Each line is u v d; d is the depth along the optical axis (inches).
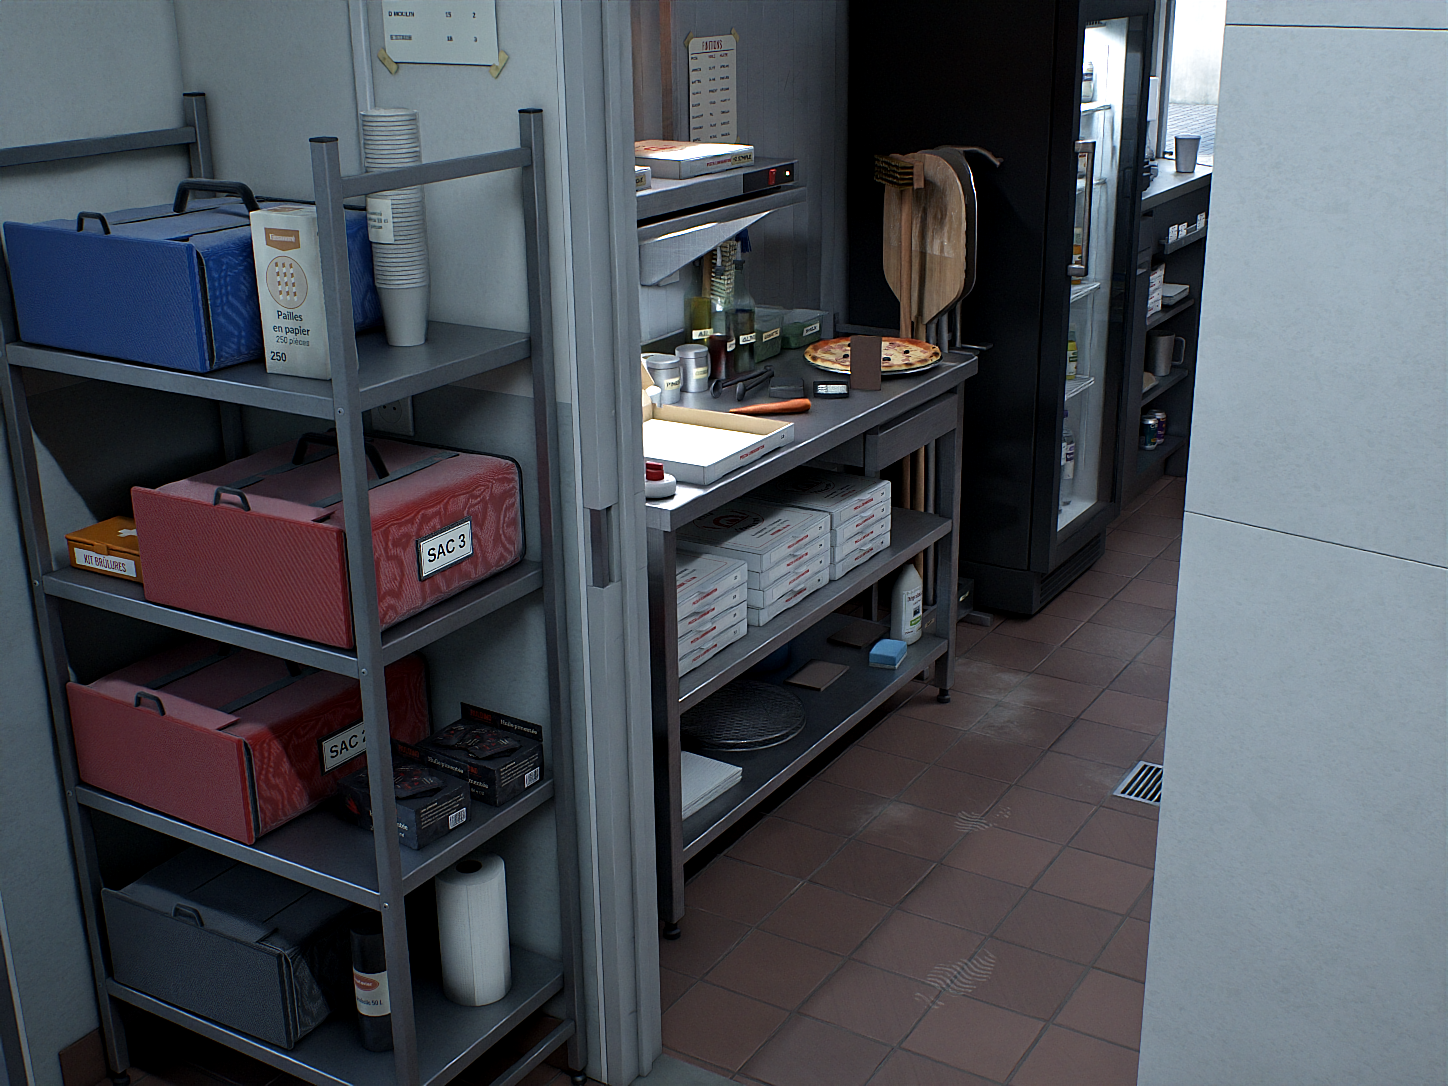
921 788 154.03
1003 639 186.57
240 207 101.26
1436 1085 78.08
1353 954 79.17
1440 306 68.84
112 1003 112.64
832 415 140.64
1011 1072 115.33
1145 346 232.50
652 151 137.89
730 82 162.42
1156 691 173.24
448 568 96.46
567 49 91.79
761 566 137.16
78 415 105.18
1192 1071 87.11
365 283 98.03
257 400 87.72
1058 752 160.65
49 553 102.45
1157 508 228.77
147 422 109.82
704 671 130.48
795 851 143.62
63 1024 112.15
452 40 95.51
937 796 152.56
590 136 93.21
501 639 107.42
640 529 104.13
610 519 101.45
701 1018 121.40
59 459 104.52
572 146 93.48
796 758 144.22
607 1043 113.28
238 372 90.24
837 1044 118.36
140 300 90.29
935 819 148.60
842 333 191.21
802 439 133.96
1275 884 80.98
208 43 105.54
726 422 136.21
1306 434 74.06
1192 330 234.76
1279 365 74.06
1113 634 187.56
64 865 110.04
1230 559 78.08
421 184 86.55
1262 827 80.64
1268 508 76.16
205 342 88.98
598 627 102.84
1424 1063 78.20
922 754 160.50
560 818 107.74
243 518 91.28
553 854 110.67
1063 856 142.30
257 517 90.72
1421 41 66.67
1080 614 193.33
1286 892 80.69
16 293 96.05
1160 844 84.77
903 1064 116.16
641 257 154.30
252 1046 105.10
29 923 108.42
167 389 91.15
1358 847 77.57
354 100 100.70
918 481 176.45
